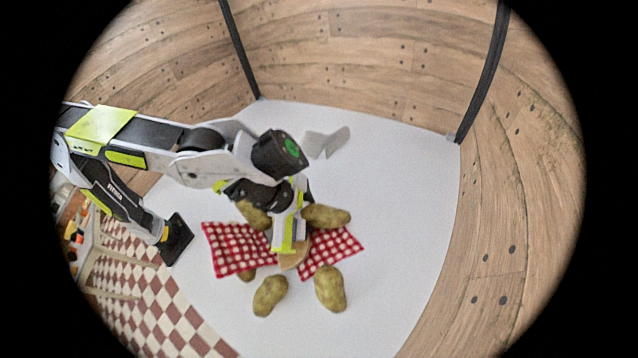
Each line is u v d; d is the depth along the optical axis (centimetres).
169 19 27.4
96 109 8.1
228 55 59.0
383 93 51.2
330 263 29.7
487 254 14.6
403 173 42.0
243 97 79.4
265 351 18.8
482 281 12.5
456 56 27.5
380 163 45.3
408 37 31.0
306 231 27.4
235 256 25.8
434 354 9.6
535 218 8.5
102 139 7.9
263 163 17.2
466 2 13.5
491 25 14.3
